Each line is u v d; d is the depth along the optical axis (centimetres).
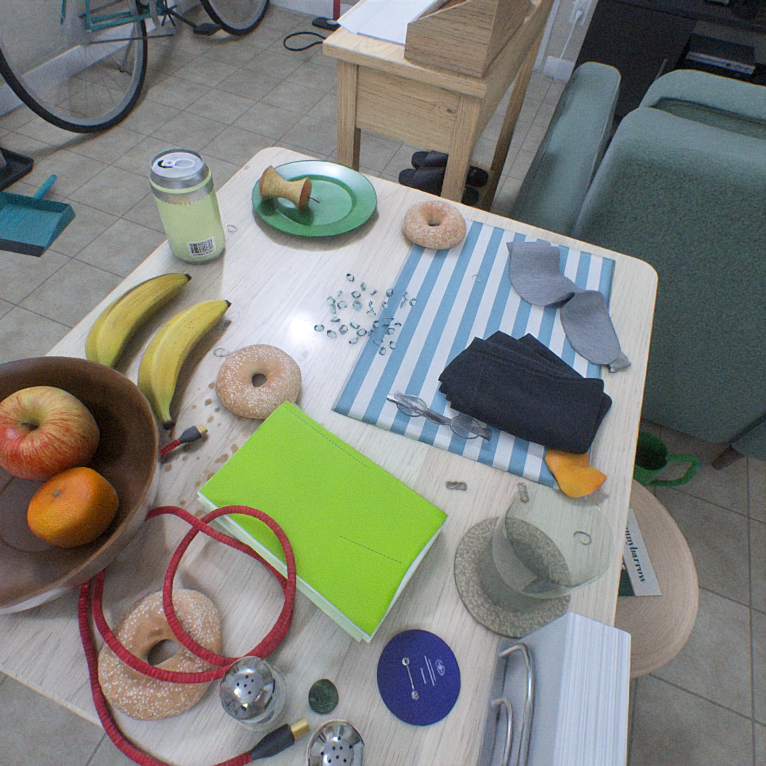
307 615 41.3
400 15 96.8
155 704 35.2
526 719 30.5
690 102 85.5
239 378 51.1
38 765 91.1
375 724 37.4
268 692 31.2
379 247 67.9
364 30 91.7
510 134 160.7
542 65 264.3
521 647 35.3
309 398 53.3
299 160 78.0
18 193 180.7
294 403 48.6
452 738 37.3
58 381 46.5
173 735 36.2
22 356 141.2
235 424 50.9
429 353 57.8
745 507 131.2
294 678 38.7
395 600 41.2
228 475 43.5
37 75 215.7
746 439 118.7
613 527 47.7
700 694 105.8
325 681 38.5
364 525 41.8
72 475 41.1
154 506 45.5
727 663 109.6
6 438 39.6
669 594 72.1
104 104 218.3
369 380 55.0
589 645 29.9
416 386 55.0
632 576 72.9
